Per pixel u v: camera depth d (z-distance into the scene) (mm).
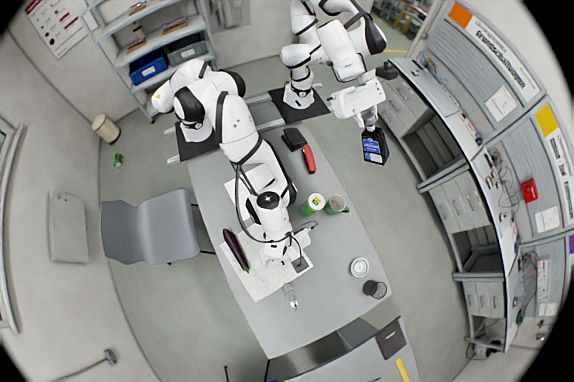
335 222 865
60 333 438
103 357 668
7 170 370
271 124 999
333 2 382
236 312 1342
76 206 1141
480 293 928
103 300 1081
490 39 442
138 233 1061
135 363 933
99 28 830
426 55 1206
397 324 675
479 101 893
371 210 1625
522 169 620
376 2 3562
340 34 360
